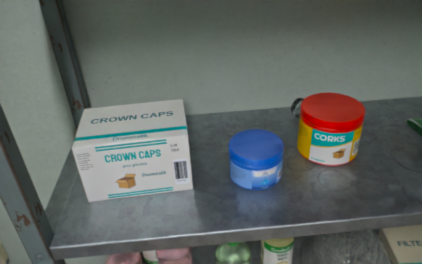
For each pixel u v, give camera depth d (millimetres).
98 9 779
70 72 800
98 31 804
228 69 878
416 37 874
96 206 663
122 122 665
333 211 629
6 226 1089
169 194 681
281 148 666
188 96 908
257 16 815
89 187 655
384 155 750
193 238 605
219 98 918
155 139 619
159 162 646
